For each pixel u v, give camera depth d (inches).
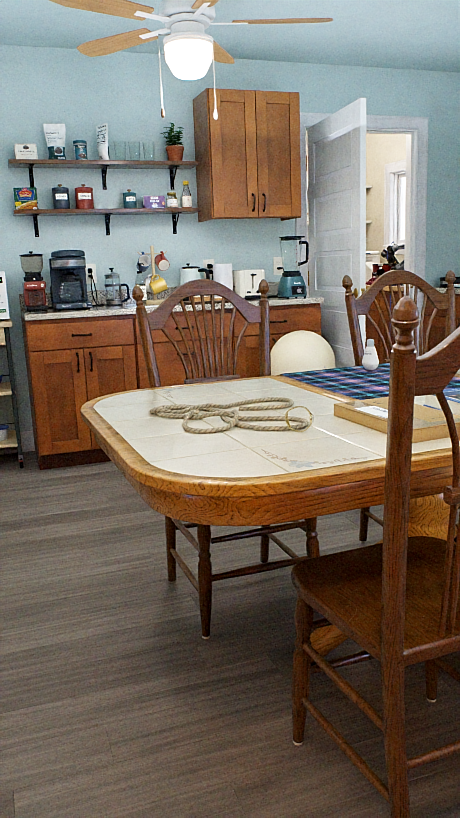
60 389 152.38
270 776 60.84
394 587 45.47
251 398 76.93
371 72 186.62
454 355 40.73
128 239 173.77
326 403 72.64
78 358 150.87
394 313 39.01
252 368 166.58
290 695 72.11
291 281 169.45
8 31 148.03
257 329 164.74
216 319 160.88
